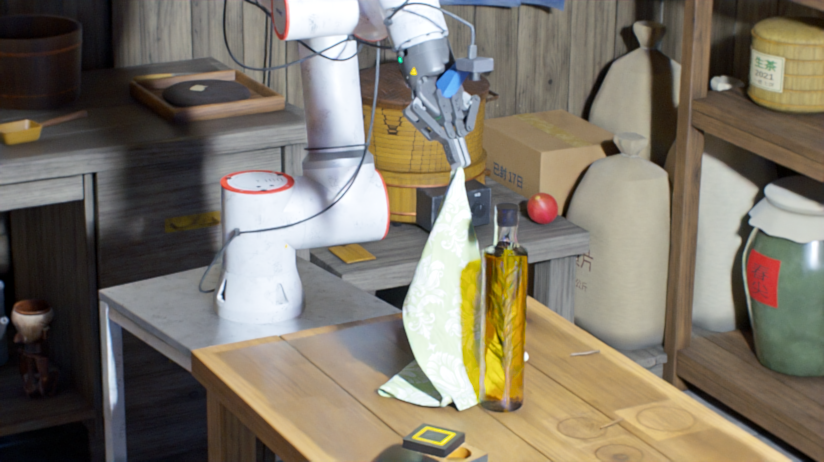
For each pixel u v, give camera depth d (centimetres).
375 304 324.7
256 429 272.3
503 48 499.9
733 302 467.7
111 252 400.1
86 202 396.5
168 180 401.2
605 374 283.9
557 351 291.7
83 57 448.5
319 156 317.9
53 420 406.7
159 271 406.5
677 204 446.6
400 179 447.3
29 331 408.0
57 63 414.4
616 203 452.0
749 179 459.8
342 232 318.4
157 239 404.1
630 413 271.5
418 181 447.1
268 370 284.0
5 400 414.0
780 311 435.7
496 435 264.7
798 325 435.4
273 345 292.6
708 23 432.3
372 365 286.1
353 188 317.4
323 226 316.4
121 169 395.6
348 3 278.5
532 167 474.4
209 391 286.7
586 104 517.1
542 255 446.2
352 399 274.9
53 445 431.1
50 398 415.2
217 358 288.0
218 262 412.2
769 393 433.9
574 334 298.1
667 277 456.1
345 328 299.3
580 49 511.0
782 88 423.7
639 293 454.2
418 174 446.2
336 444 261.4
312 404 273.2
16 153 386.8
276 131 405.4
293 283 319.1
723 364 448.7
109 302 327.0
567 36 507.9
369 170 319.7
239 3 462.5
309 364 286.2
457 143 270.4
